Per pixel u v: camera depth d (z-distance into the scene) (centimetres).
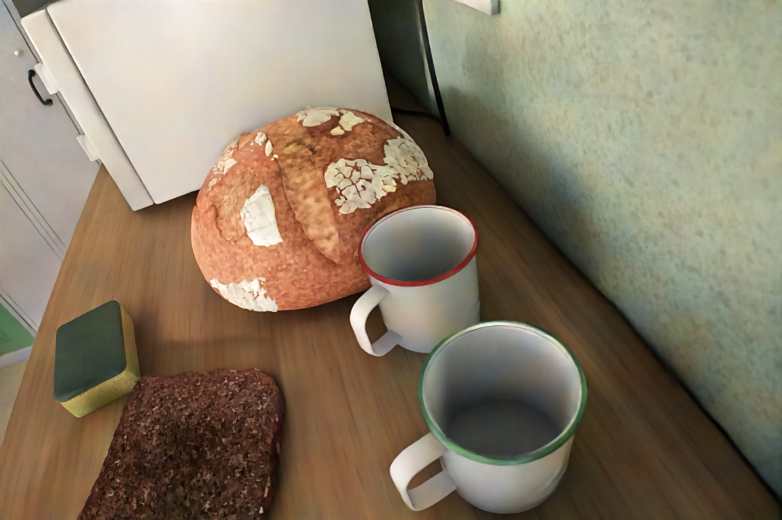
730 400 25.1
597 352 32.3
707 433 26.2
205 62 51.1
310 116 42.6
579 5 26.9
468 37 44.3
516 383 29.6
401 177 39.8
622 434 27.6
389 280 30.7
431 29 53.2
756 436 23.6
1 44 111.3
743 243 21.1
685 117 22.1
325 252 36.9
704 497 23.7
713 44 18.9
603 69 27.1
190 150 56.6
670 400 28.4
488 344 27.5
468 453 21.1
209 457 31.0
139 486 30.3
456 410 30.4
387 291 31.8
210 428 32.7
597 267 35.9
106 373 36.5
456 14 45.0
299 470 30.6
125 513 28.9
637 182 27.8
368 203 37.4
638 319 32.5
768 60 16.6
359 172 38.1
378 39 79.8
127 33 47.1
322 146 39.7
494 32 38.9
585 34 27.5
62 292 52.0
